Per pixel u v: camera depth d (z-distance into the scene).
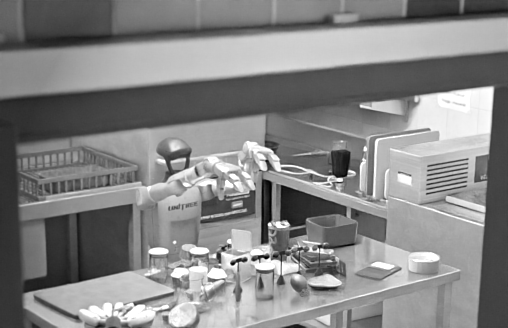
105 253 6.028
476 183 5.378
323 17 1.513
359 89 1.566
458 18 1.617
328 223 4.997
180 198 4.747
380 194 5.597
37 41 1.264
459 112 5.803
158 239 4.754
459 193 5.262
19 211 1.243
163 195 4.586
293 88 1.492
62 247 6.226
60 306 4.060
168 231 4.743
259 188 6.085
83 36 1.298
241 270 4.399
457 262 5.044
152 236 4.778
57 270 6.239
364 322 6.076
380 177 5.571
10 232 1.242
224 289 4.335
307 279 4.478
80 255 6.223
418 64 1.626
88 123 1.313
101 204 5.503
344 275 4.529
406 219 5.231
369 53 1.498
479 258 4.947
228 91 1.428
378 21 1.547
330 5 1.516
